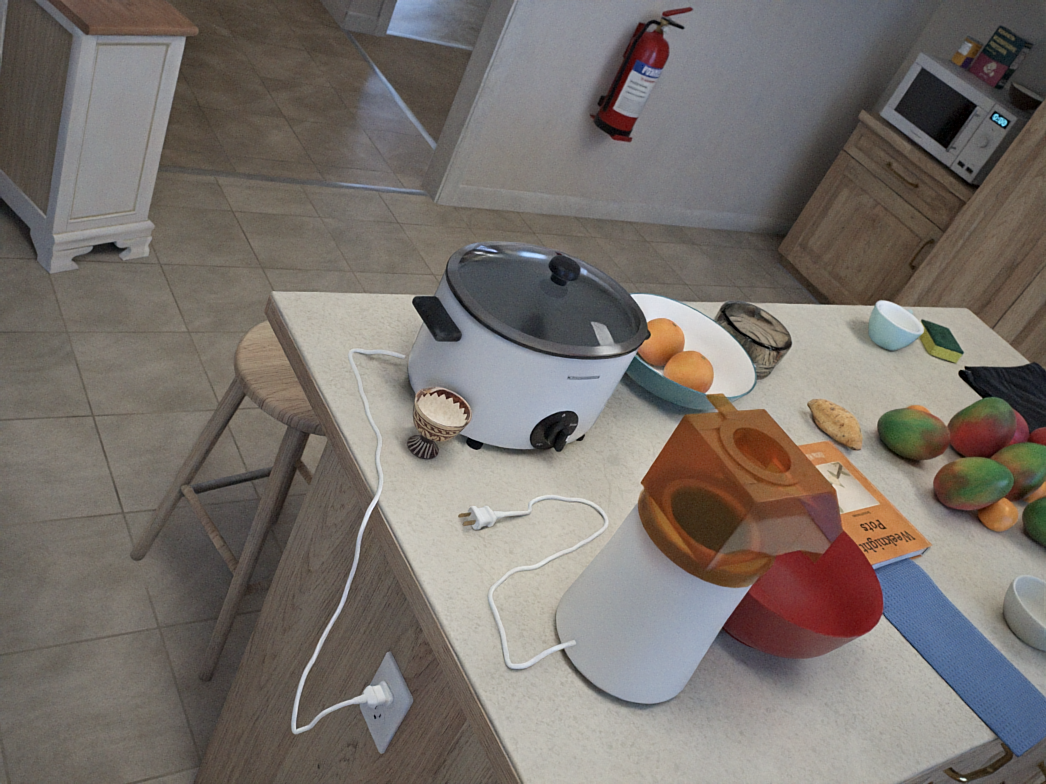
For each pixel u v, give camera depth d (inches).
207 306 110.73
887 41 174.15
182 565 83.32
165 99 101.75
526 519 49.05
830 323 81.75
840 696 48.11
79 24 90.21
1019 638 57.75
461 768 42.08
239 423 98.71
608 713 41.79
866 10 166.34
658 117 160.71
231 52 163.24
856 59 173.57
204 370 102.60
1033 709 52.84
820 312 82.68
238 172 135.24
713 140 170.59
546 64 143.00
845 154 169.89
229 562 72.93
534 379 48.92
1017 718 51.72
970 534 64.61
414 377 52.12
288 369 68.68
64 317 100.50
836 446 66.59
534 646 43.01
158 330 104.52
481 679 40.57
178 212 122.45
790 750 44.18
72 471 86.28
